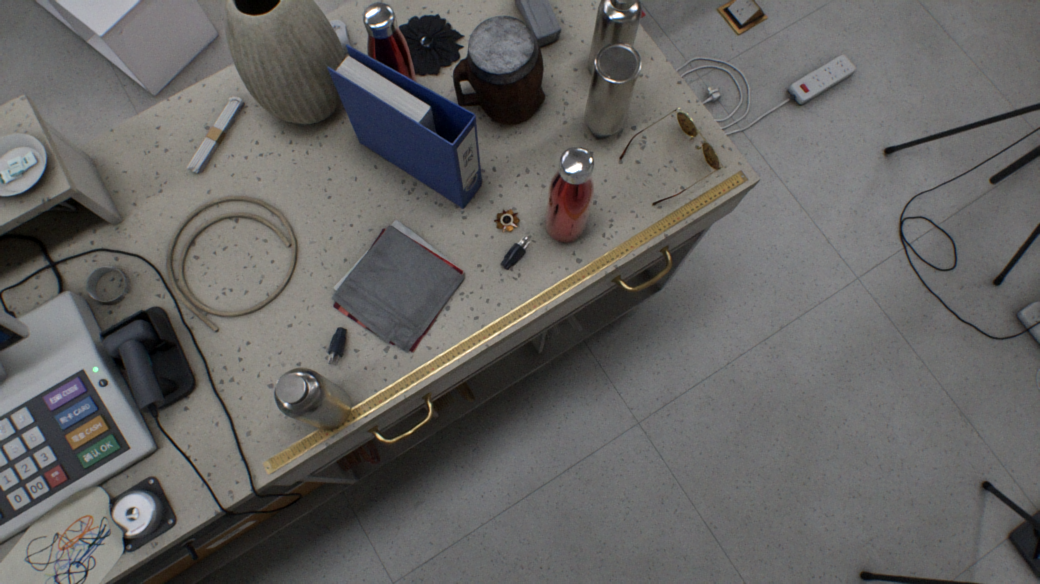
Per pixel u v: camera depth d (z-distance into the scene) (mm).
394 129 1155
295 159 1330
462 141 1088
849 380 2122
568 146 1336
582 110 1355
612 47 1145
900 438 2077
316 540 2006
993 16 2450
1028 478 2046
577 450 2070
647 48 1391
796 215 2259
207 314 1253
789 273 2209
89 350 1169
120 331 1142
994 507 2025
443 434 2082
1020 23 2443
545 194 1311
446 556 1995
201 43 2393
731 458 2063
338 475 1744
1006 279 2203
